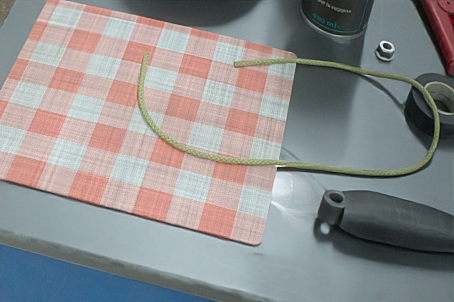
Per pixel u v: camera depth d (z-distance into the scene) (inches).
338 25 25.89
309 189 22.62
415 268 20.90
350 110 24.39
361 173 22.76
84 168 23.14
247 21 26.86
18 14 27.25
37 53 25.95
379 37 26.42
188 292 21.39
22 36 26.59
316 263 21.15
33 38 26.37
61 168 23.16
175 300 22.57
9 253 23.47
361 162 23.16
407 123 24.05
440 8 26.39
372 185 22.64
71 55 25.85
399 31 26.62
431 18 26.38
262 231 21.71
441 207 22.08
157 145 23.57
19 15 27.22
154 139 23.71
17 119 24.30
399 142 23.59
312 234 21.71
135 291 22.88
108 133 23.89
